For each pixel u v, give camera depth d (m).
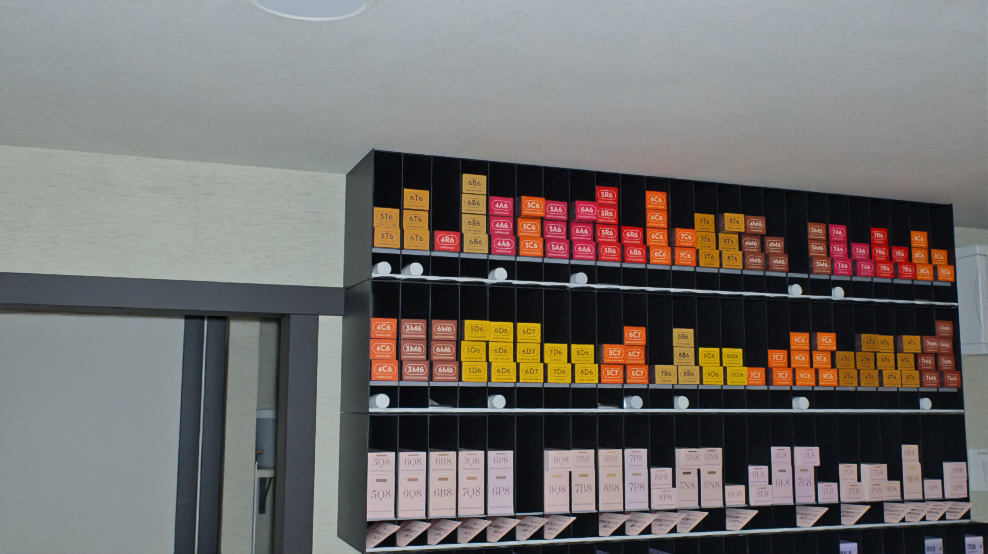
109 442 2.281
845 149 1.437
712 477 1.578
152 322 2.346
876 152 1.453
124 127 1.337
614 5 0.922
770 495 1.603
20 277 1.405
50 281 1.418
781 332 1.681
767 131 1.344
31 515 2.206
